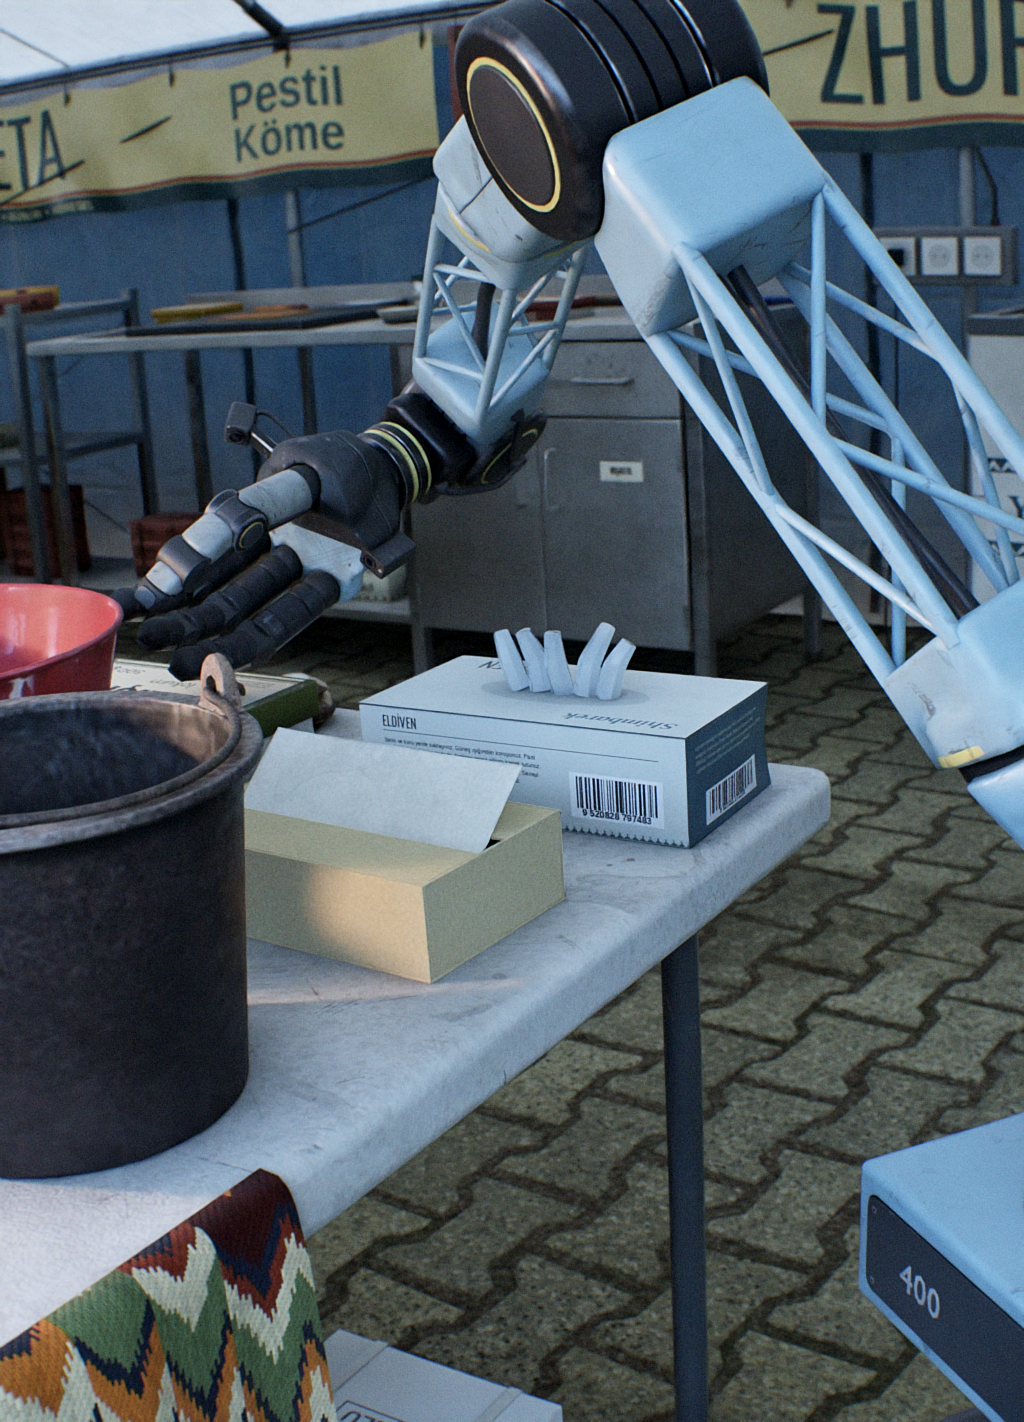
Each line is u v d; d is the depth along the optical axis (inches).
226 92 192.11
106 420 222.55
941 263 147.38
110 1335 22.58
